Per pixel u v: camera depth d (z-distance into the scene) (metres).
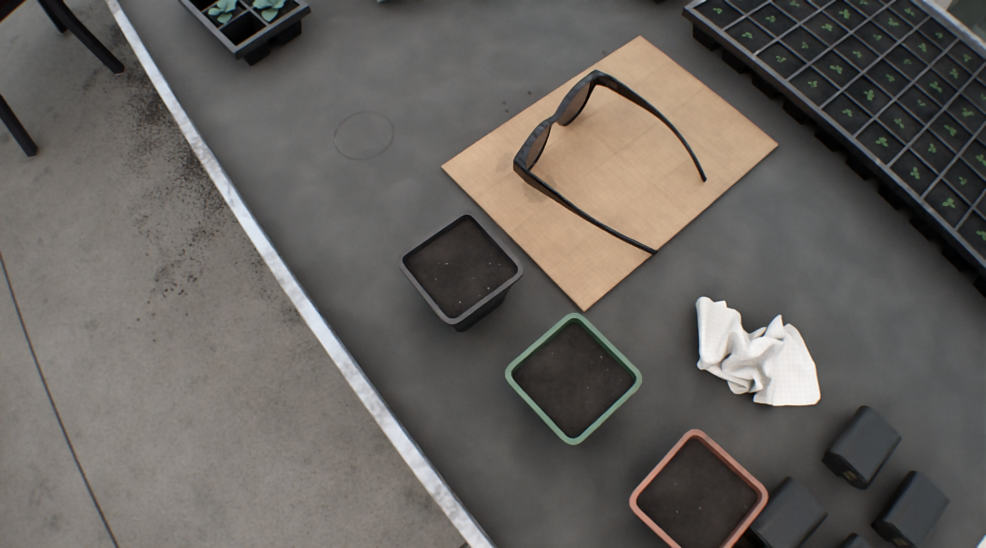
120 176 1.628
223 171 0.650
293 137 0.663
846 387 0.533
